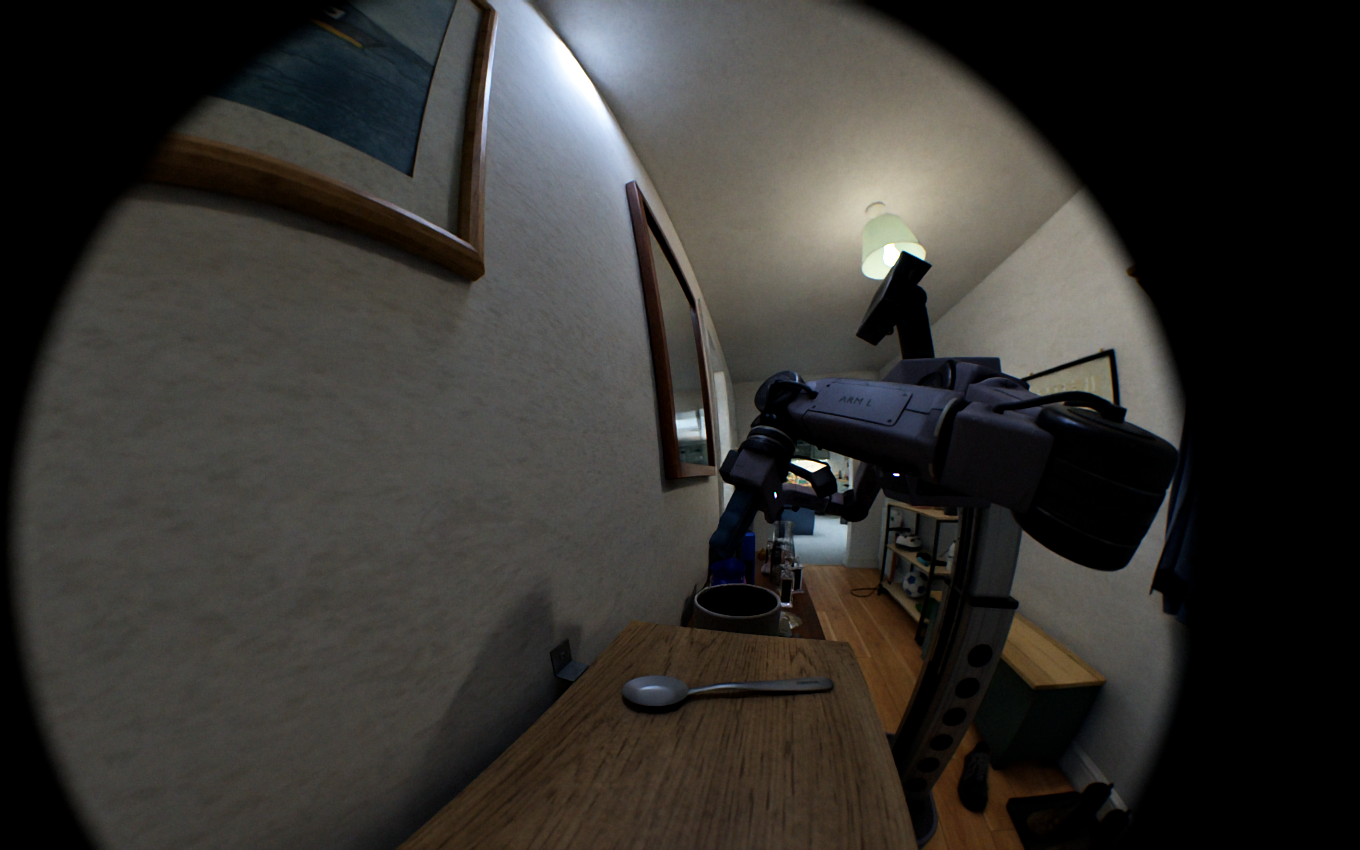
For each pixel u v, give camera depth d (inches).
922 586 60.84
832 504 33.75
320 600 4.27
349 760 4.26
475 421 7.50
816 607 84.43
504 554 8.65
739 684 8.43
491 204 6.59
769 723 7.03
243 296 2.32
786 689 7.93
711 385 48.30
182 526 2.19
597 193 12.76
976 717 25.77
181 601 2.14
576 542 12.05
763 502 13.00
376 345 4.83
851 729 5.92
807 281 43.94
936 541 48.64
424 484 6.30
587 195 11.76
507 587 8.75
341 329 4.09
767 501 12.89
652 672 10.43
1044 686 14.43
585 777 6.25
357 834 3.90
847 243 30.29
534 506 9.80
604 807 5.37
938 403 5.41
